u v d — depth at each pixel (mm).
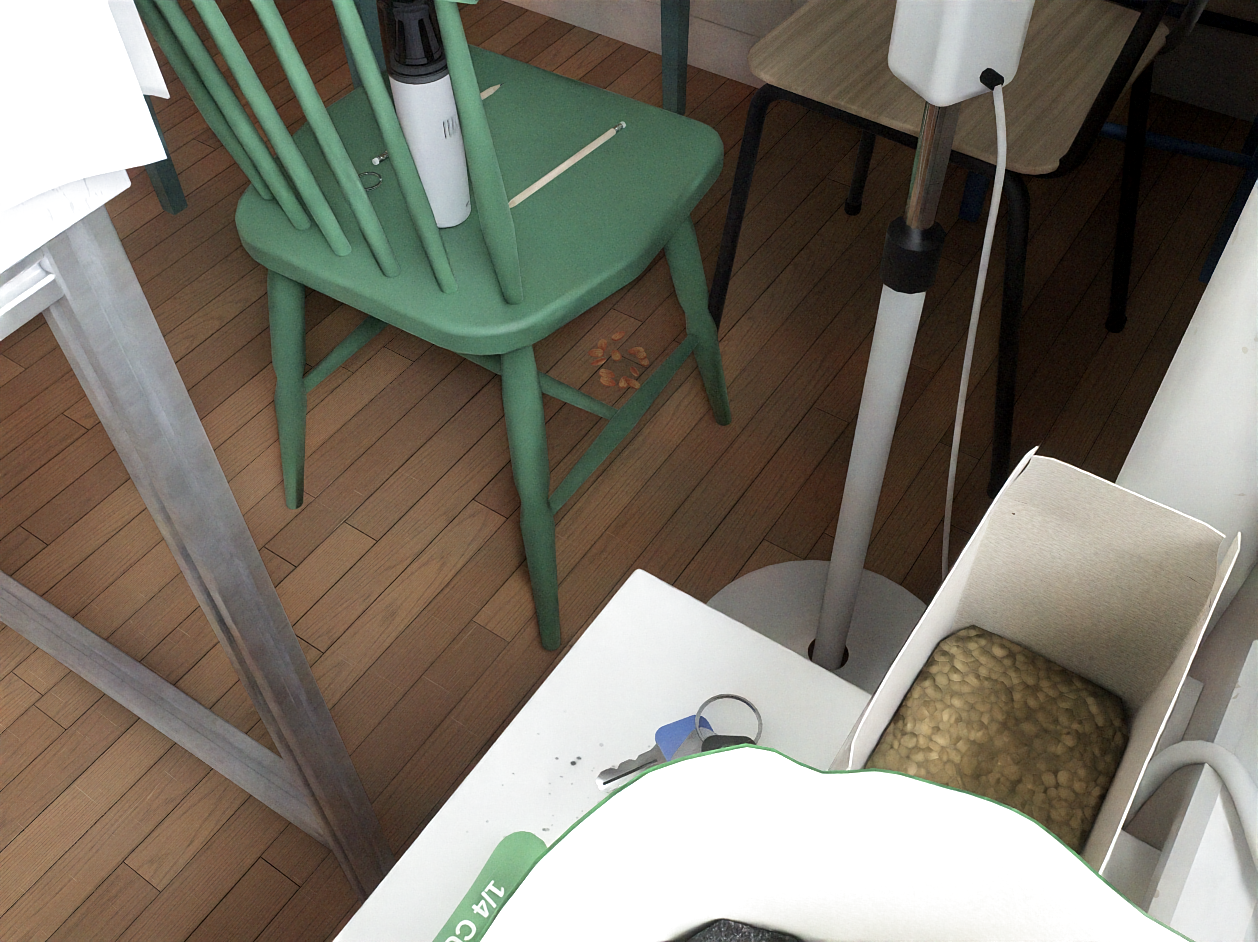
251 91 937
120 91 442
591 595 1403
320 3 2325
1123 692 363
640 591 505
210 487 636
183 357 1682
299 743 828
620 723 465
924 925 207
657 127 1240
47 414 1612
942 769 346
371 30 1320
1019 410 1585
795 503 1488
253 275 1794
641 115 1255
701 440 1560
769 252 1807
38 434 1588
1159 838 660
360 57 827
